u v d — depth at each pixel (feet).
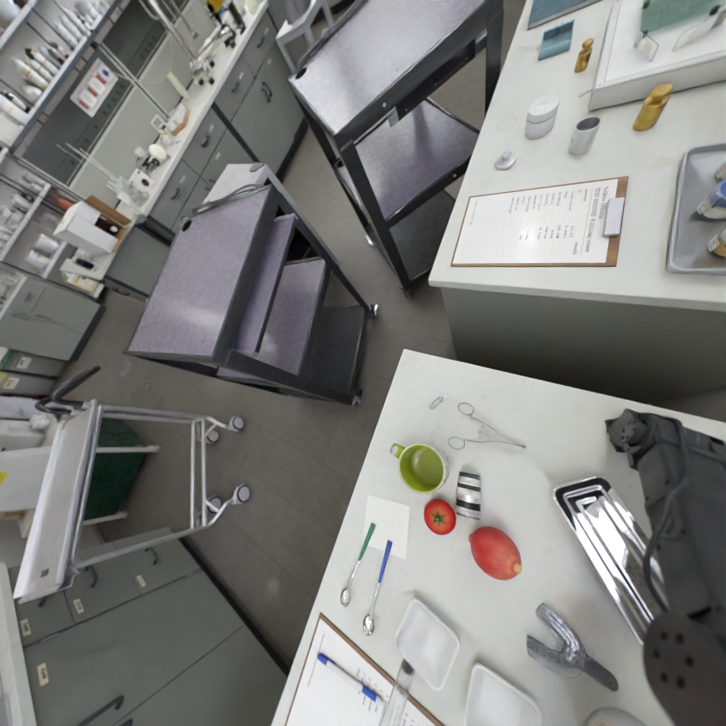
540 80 2.295
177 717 3.166
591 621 1.202
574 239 1.742
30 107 11.481
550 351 2.595
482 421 1.658
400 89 2.450
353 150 2.715
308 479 5.297
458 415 1.732
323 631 1.671
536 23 2.498
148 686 3.339
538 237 1.853
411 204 3.529
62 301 12.108
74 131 6.591
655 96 1.624
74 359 13.072
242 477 6.072
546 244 1.813
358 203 3.968
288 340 3.740
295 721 1.584
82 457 3.671
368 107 2.475
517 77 2.422
